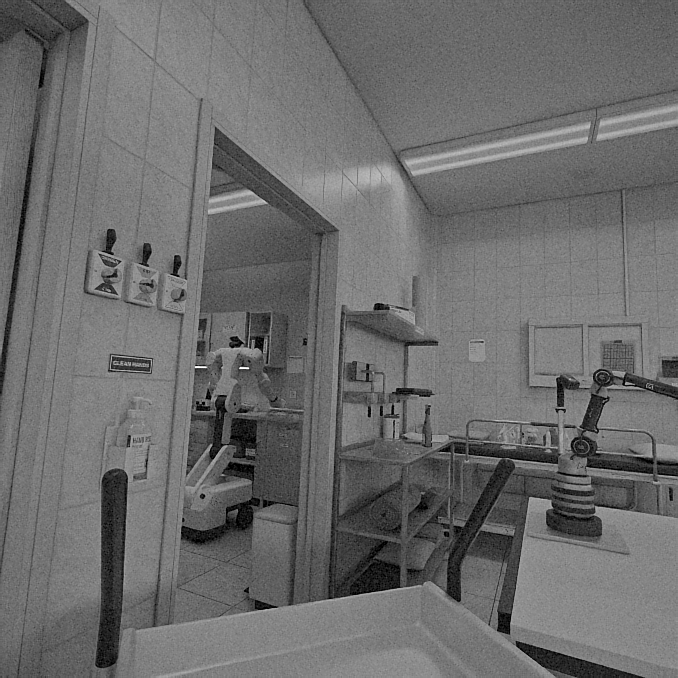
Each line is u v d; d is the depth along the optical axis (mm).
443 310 4060
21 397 914
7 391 948
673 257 3306
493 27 2027
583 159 3104
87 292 986
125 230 1083
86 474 984
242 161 1580
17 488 886
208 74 1365
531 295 3729
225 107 1436
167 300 1175
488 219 3978
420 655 794
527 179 3423
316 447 2117
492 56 2200
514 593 1013
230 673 721
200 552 2939
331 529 2132
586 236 3594
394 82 2415
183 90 1266
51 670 910
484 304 3898
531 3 1895
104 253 1005
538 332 3600
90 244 998
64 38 1005
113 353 1049
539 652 849
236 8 1494
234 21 1483
